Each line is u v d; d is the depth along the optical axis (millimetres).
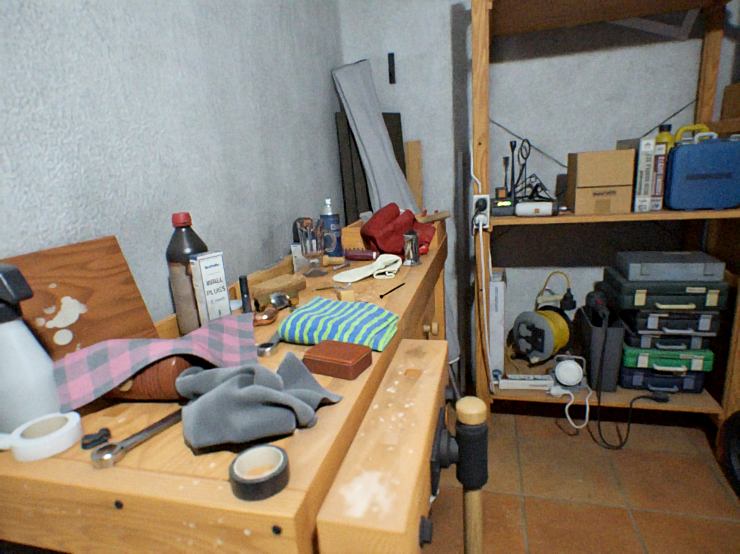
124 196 812
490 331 1779
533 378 1764
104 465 421
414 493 365
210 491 381
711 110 1696
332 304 757
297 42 1548
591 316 1783
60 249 677
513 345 2189
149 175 871
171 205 934
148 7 870
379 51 1993
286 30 1465
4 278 476
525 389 1746
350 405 501
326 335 653
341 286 995
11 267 488
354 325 659
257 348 649
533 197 1871
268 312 777
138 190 843
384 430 450
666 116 1782
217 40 1093
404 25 1940
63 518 420
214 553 380
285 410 444
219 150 1097
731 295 1653
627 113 1813
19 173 628
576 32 1786
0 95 604
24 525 438
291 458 417
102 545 416
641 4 1528
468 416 469
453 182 2059
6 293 477
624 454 1656
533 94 1882
